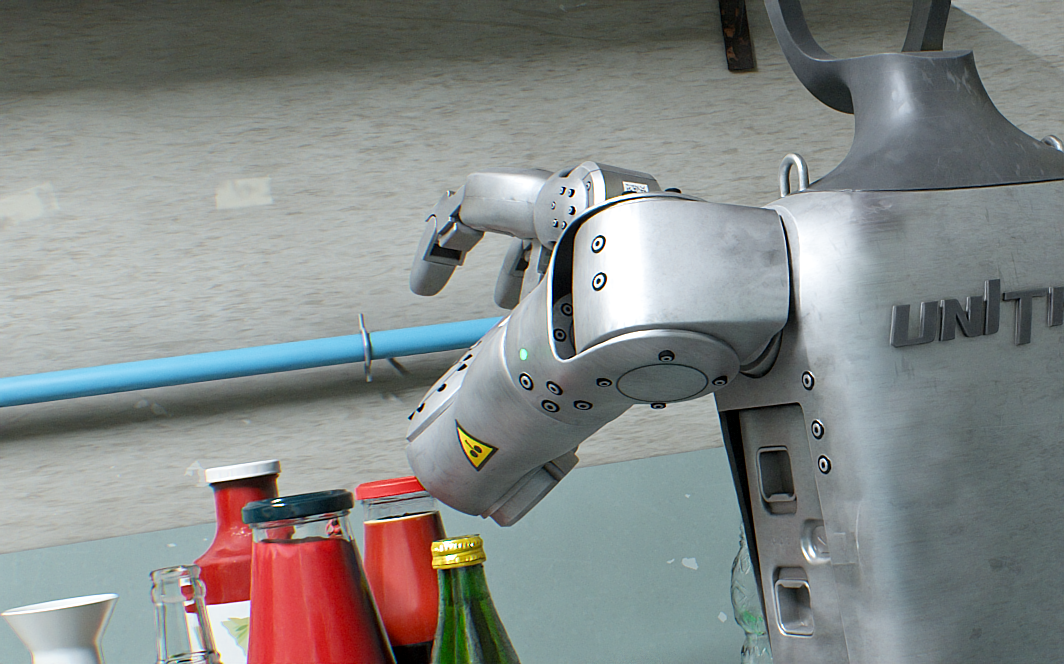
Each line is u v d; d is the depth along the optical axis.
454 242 1.247
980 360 0.877
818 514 0.880
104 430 1.565
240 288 1.605
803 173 0.903
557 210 1.136
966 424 0.872
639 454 1.707
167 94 1.593
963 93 0.930
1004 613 0.880
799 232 0.867
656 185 1.144
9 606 1.532
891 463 0.856
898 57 0.925
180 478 1.582
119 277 1.574
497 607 1.657
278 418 1.609
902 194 0.878
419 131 1.659
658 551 1.705
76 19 1.573
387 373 1.640
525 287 1.199
